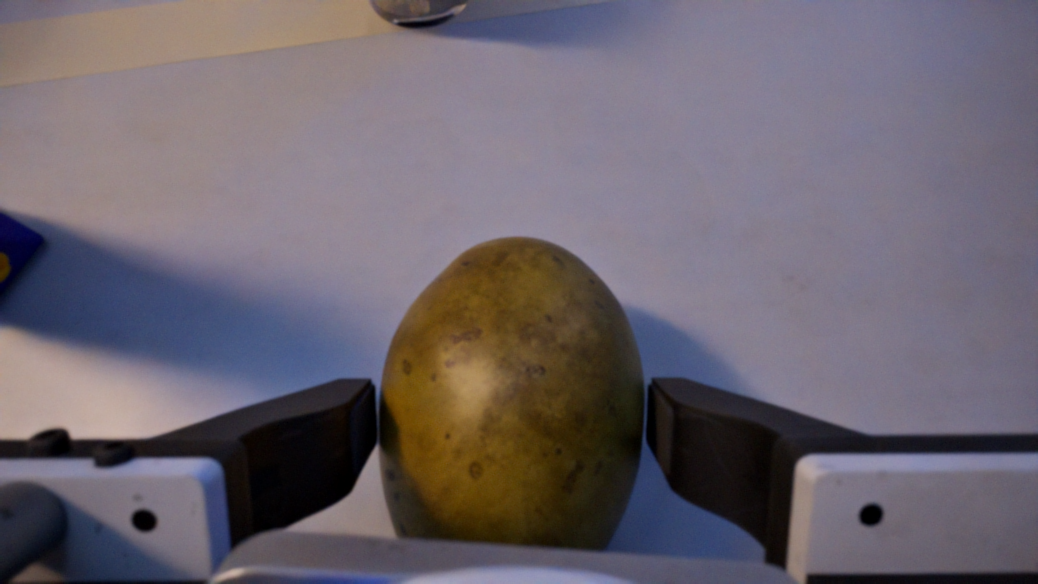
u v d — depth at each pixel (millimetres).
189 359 186
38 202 208
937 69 240
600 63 239
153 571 62
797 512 66
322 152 219
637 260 203
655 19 249
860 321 195
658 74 237
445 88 232
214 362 186
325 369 186
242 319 192
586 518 116
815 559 64
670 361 188
